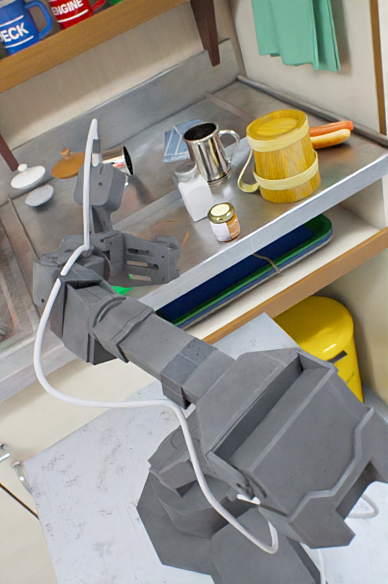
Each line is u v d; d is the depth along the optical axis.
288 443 0.330
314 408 0.341
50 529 0.755
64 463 0.828
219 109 1.256
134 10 1.046
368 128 1.027
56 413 0.921
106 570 0.689
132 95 1.245
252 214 0.923
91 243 0.592
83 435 0.855
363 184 0.917
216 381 0.380
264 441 0.334
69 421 0.945
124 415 0.859
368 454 0.346
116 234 0.600
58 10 1.032
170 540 0.681
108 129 1.262
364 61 0.935
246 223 0.910
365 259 1.071
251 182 0.994
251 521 0.621
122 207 1.073
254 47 1.252
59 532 0.747
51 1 1.025
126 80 1.244
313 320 1.405
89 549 0.716
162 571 0.666
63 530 0.747
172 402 0.410
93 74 1.205
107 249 0.589
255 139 0.862
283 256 1.064
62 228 1.086
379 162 0.906
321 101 1.122
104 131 1.260
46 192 1.180
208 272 0.867
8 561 1.074
